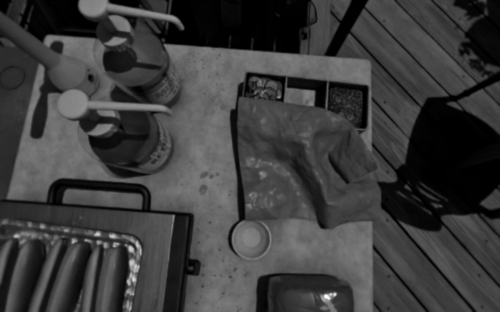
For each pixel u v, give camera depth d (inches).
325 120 21.82
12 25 17.12
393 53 58.38
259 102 22.10
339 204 21.43
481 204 52.73
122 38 16.65
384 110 56.00
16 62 37.56
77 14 58.89
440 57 58.42
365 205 22.59
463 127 55.55
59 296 17.90
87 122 15.63
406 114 55.87
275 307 18.86
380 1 60.76
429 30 59.57
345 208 21.71
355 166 22.17
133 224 20.61
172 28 58.65
